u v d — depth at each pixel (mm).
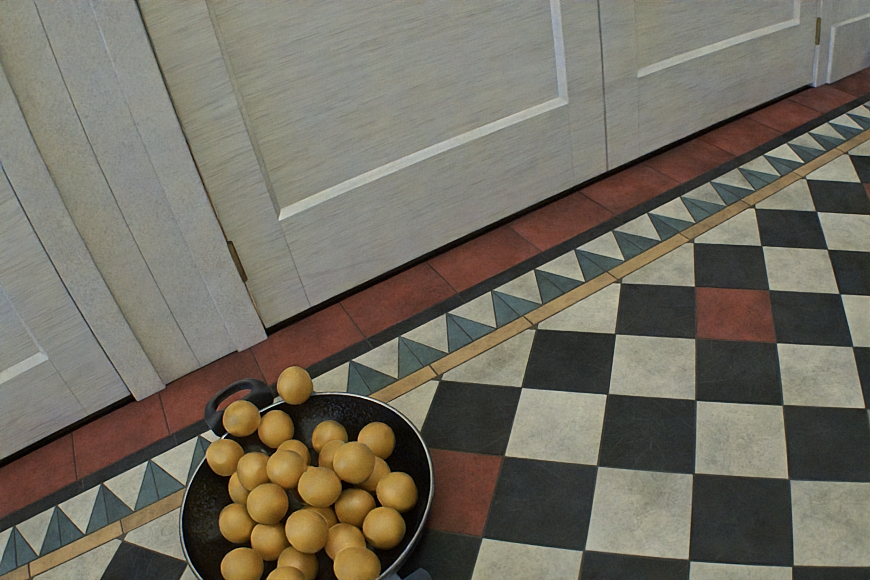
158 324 868
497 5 896
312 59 808
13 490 791
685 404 747
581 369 819
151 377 893
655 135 1173
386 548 643
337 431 748
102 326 816
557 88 1024
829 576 545
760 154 1151
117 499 762
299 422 795
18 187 671
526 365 841
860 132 1170
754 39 1180
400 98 899
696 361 796
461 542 659
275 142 840
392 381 856
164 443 829
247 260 894
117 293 814
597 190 1132
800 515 605
